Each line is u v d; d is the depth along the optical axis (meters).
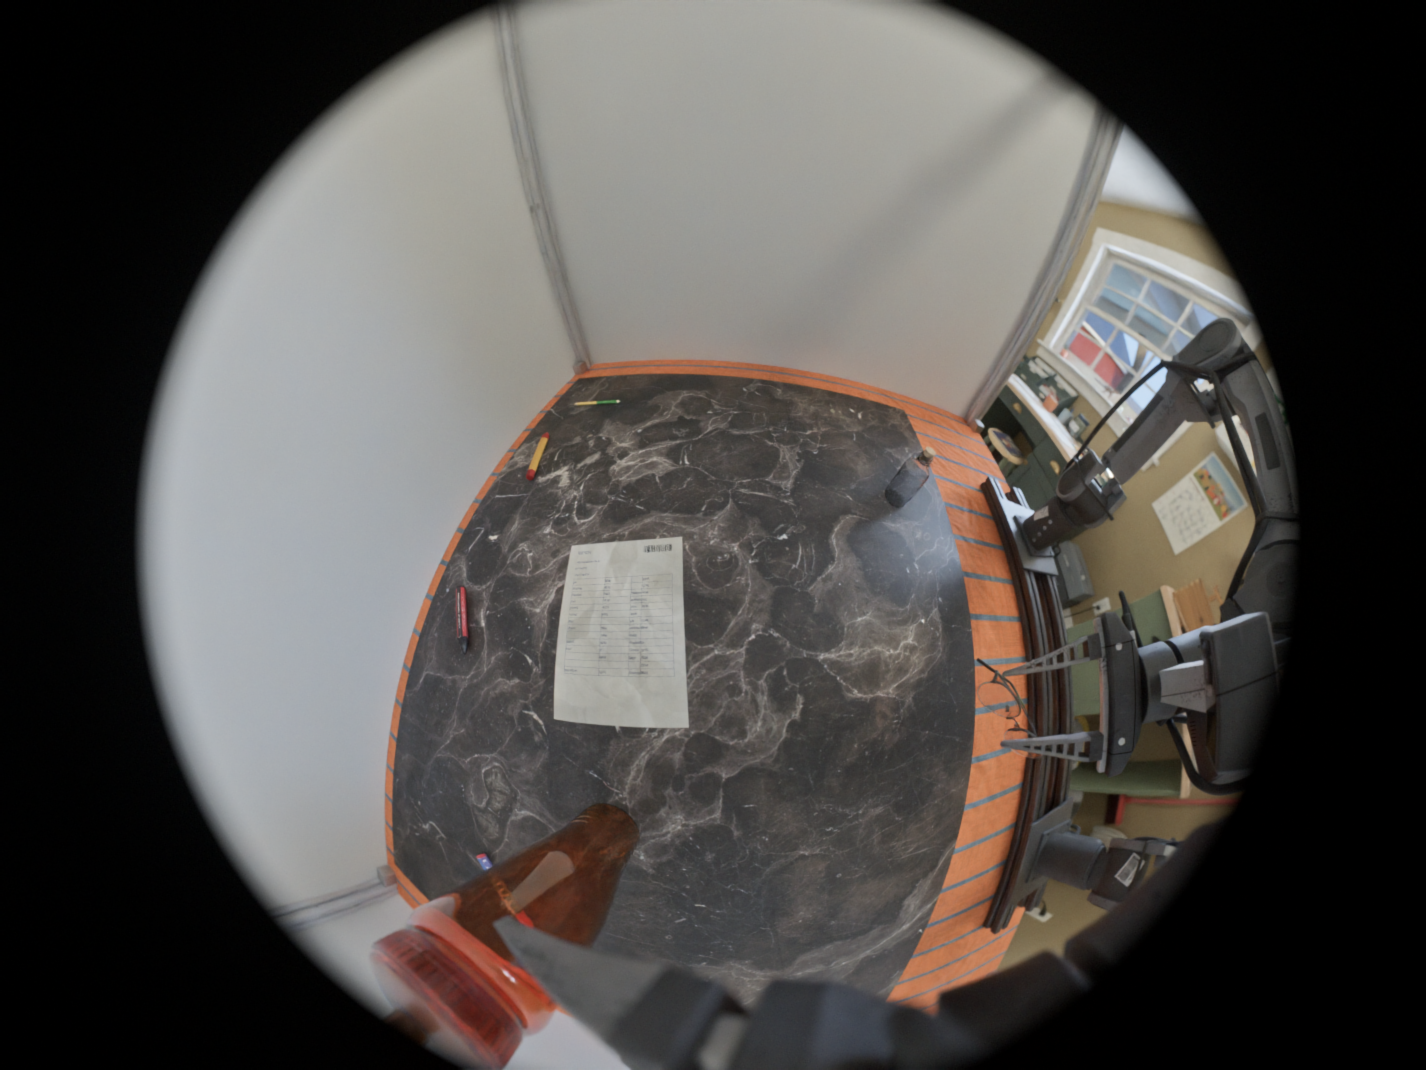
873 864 0.123
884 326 0.378
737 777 0.190
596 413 0.451
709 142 0.127
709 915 0.104
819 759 0.194
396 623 0.212
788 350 0.490
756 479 0.356
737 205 0.235
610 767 0.192
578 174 0.157
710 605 0.274
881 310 0.351
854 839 0.144
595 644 0.253
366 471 0.153
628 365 0.555
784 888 0.121
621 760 0.196
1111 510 0.113
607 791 0.179
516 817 0.147
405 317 0.127
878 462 0.377
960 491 0.353
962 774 0.157
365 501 0.159
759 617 0.267
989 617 0.246
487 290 0.230
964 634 0.240
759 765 0.195
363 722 0.116
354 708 0.109
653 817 0.168
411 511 0.238
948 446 0.412
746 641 0.255
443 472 0.286
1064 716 0.131
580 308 0.436
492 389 0.338
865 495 0.343
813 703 0.222
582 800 0.171
